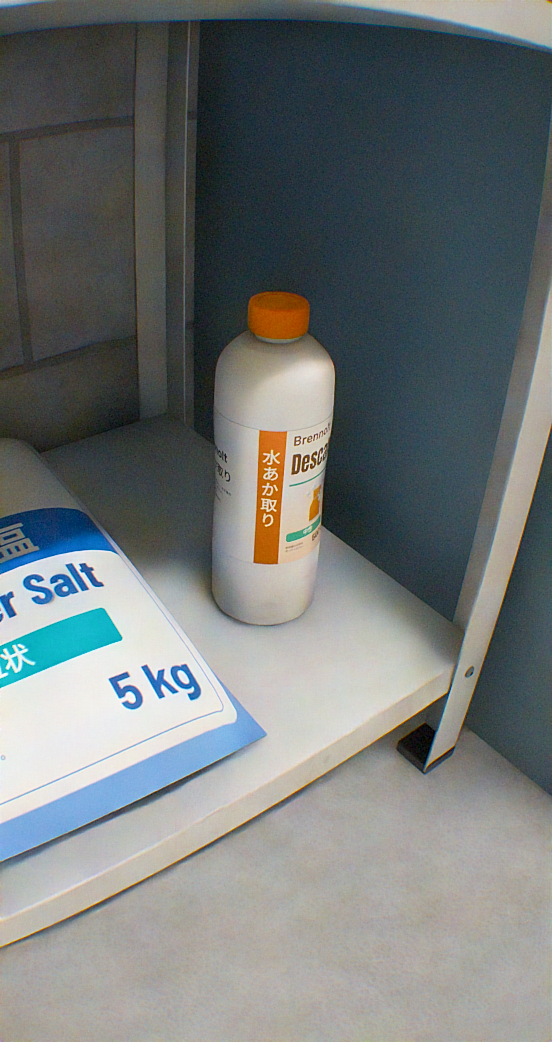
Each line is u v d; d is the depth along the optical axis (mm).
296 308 411
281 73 515
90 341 666
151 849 372
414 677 479
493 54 372
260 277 621
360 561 573
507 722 554
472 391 485
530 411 385
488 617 479
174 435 712
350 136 488
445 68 404
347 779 552
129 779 369
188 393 764
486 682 560
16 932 338
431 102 424
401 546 592
